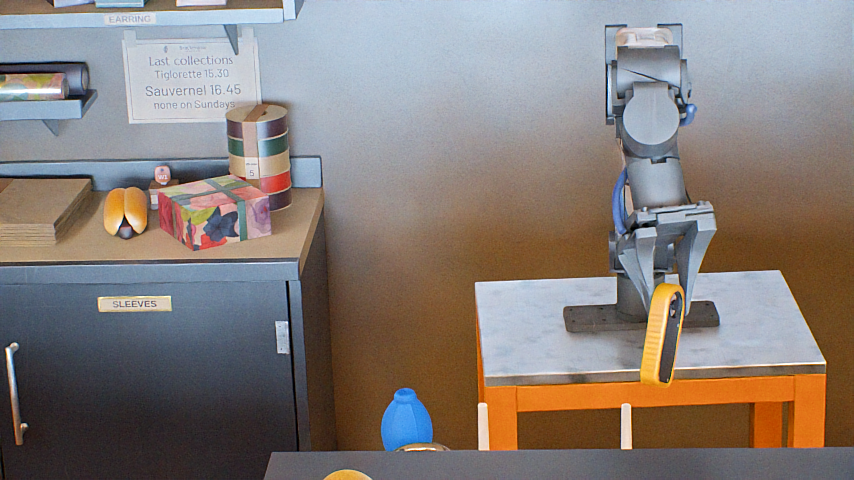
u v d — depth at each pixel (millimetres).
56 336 2972
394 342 3303
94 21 2930
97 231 3046
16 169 3218
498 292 2802
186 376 2983
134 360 2978
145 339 2966
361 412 3351
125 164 3205
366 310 3286
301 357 2962
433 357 3309
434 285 3264
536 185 3195
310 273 3035
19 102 3070
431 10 3106
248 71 3153
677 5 3082
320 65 3147
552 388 2548
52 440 3032
